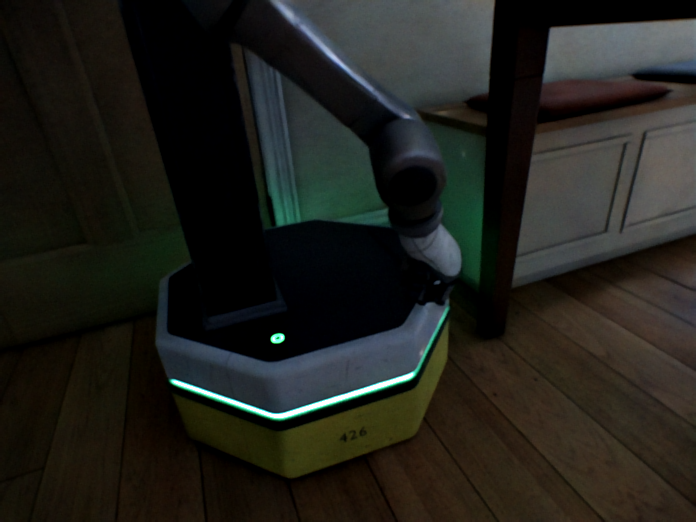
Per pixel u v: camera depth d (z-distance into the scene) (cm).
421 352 70.1
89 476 77.9
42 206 103.3
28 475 79.3
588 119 96.3
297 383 61.5
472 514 66.0
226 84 55.7
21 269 106.7
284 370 60.3
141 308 121.6
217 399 68.4
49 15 88.3
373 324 67.0
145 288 119.5
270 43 41.2
